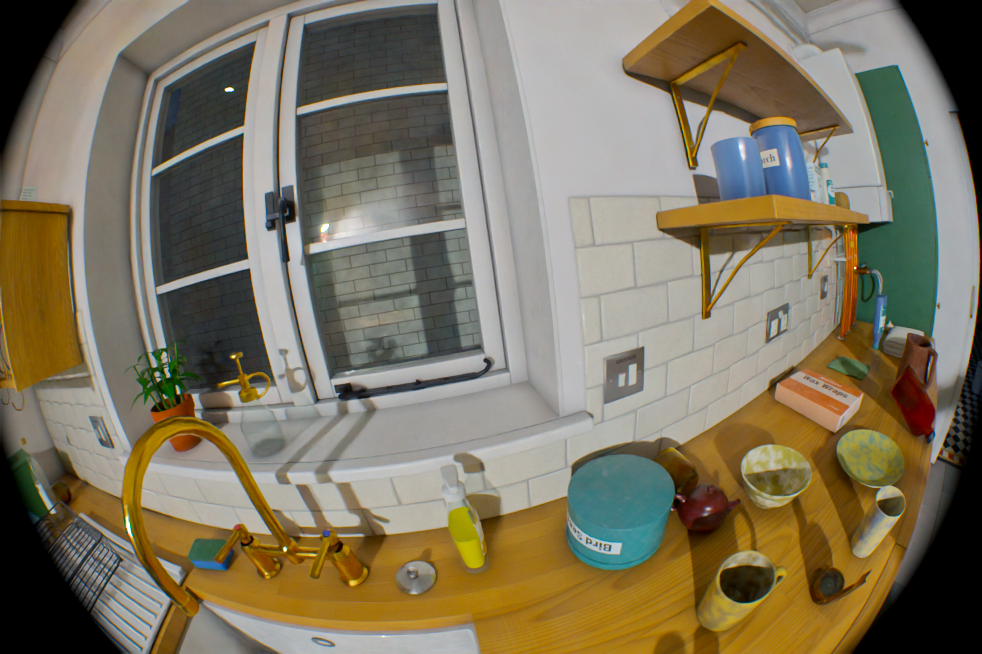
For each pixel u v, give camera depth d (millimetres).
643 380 484
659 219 447
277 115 477
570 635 217
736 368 564
